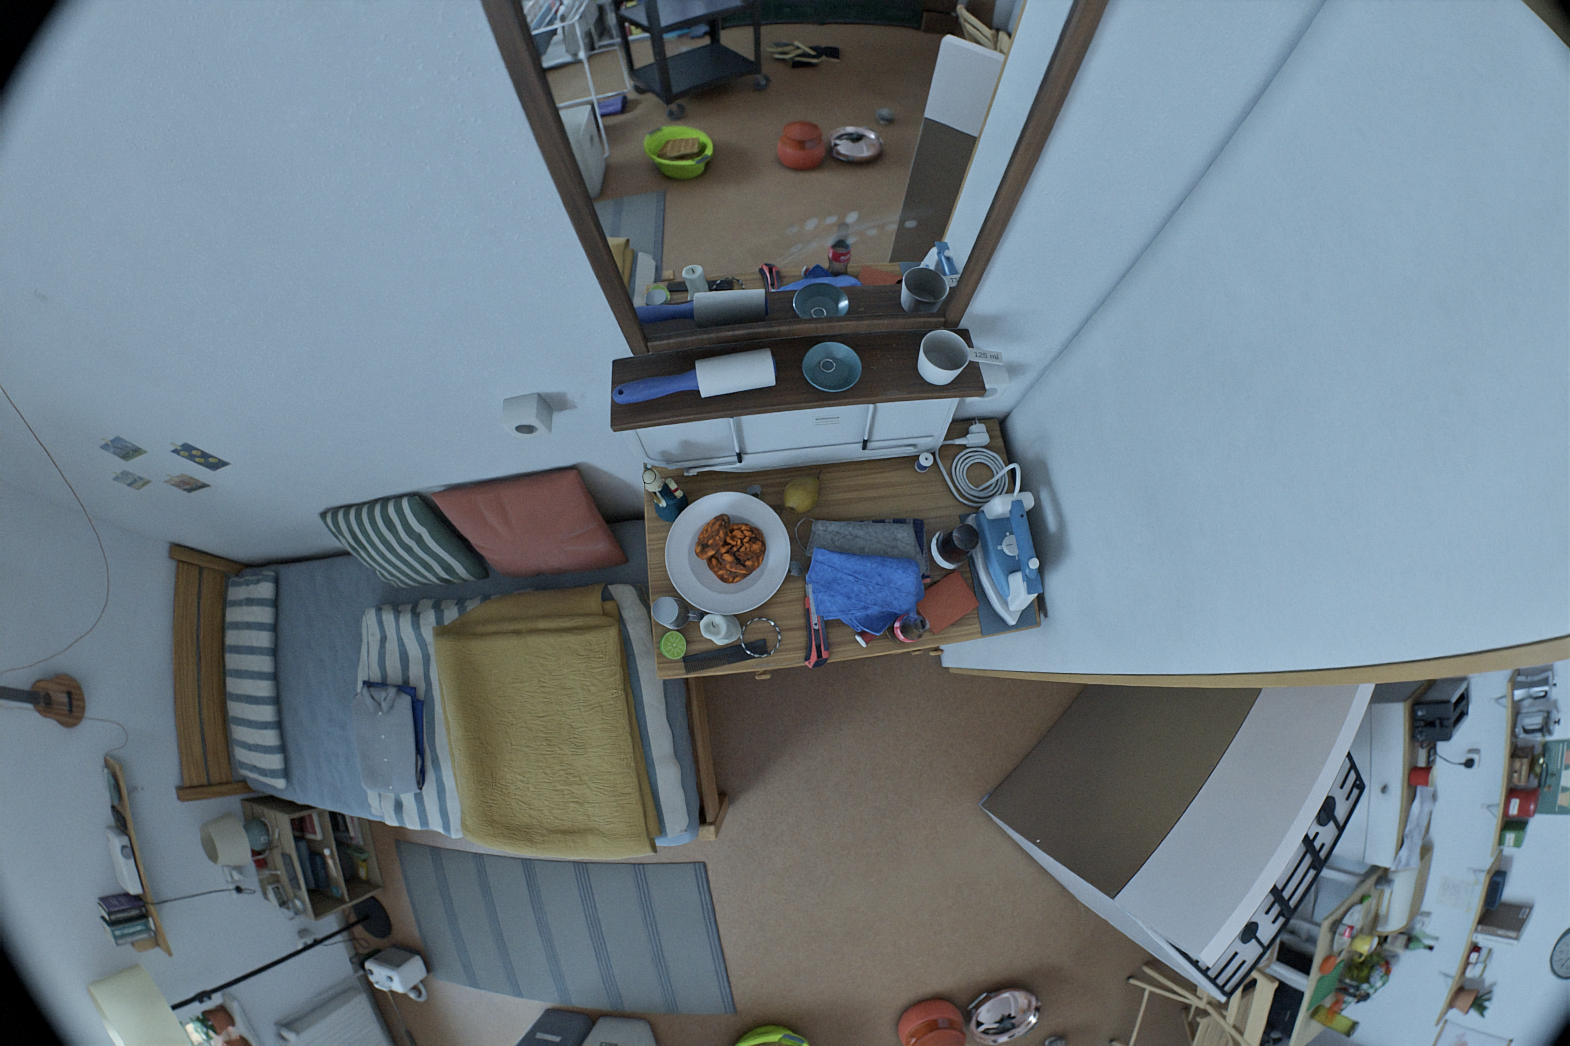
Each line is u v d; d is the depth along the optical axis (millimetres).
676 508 974
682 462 958
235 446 623
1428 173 136
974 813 1637
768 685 1740
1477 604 167
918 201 480
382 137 273
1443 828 706
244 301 355
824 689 1743
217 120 148
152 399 388
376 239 379
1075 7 240
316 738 1150
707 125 362
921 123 379
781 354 725
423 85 245
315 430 679
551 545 1167
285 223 298
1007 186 449
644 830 1047
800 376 717
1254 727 834
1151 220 504
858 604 929
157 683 780
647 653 1220
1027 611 979
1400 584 255
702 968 1436
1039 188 470
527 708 1117
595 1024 1323
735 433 885
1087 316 729
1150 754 1105
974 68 316
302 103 195
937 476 1049
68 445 299
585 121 330
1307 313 327
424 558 1149
